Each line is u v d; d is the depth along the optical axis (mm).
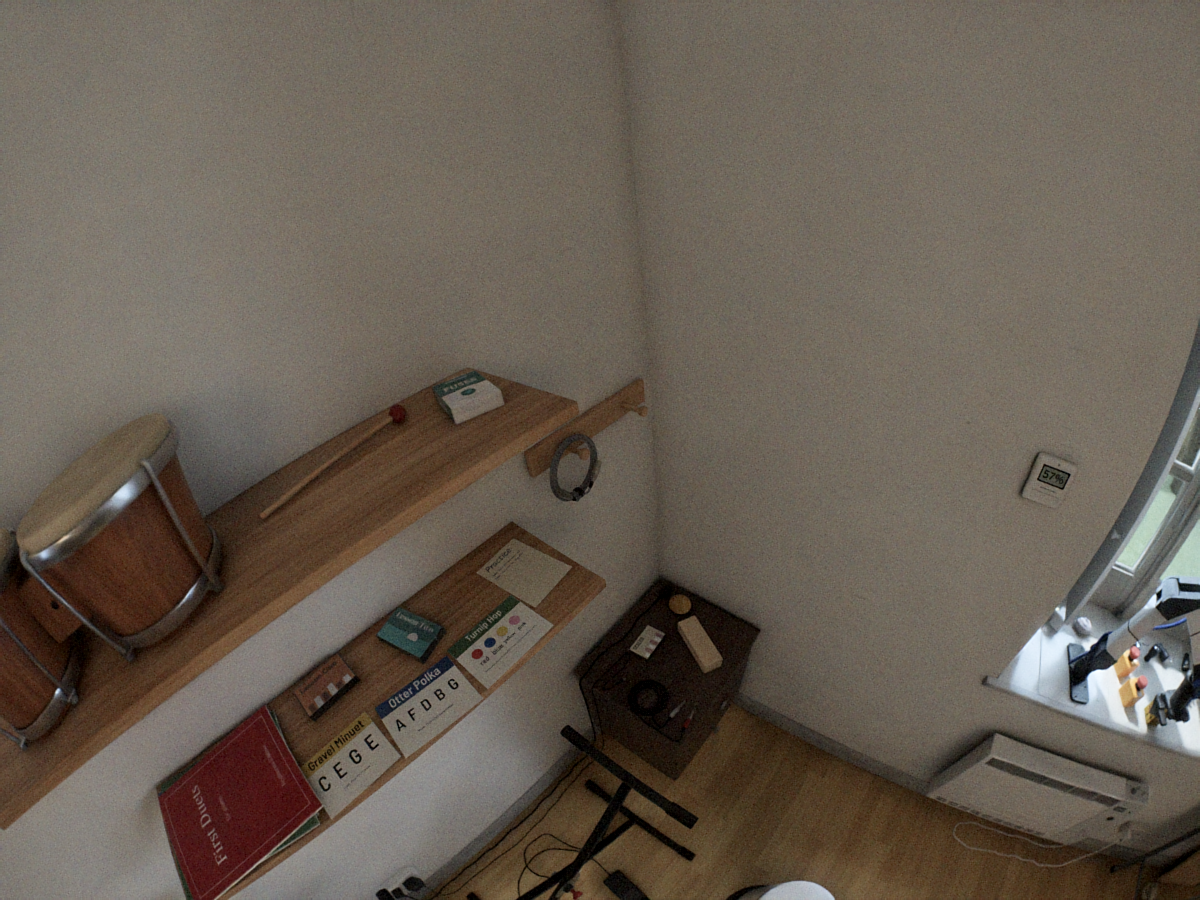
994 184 423
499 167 615
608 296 914
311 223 436
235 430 438
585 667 1249
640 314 1018
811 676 1251
